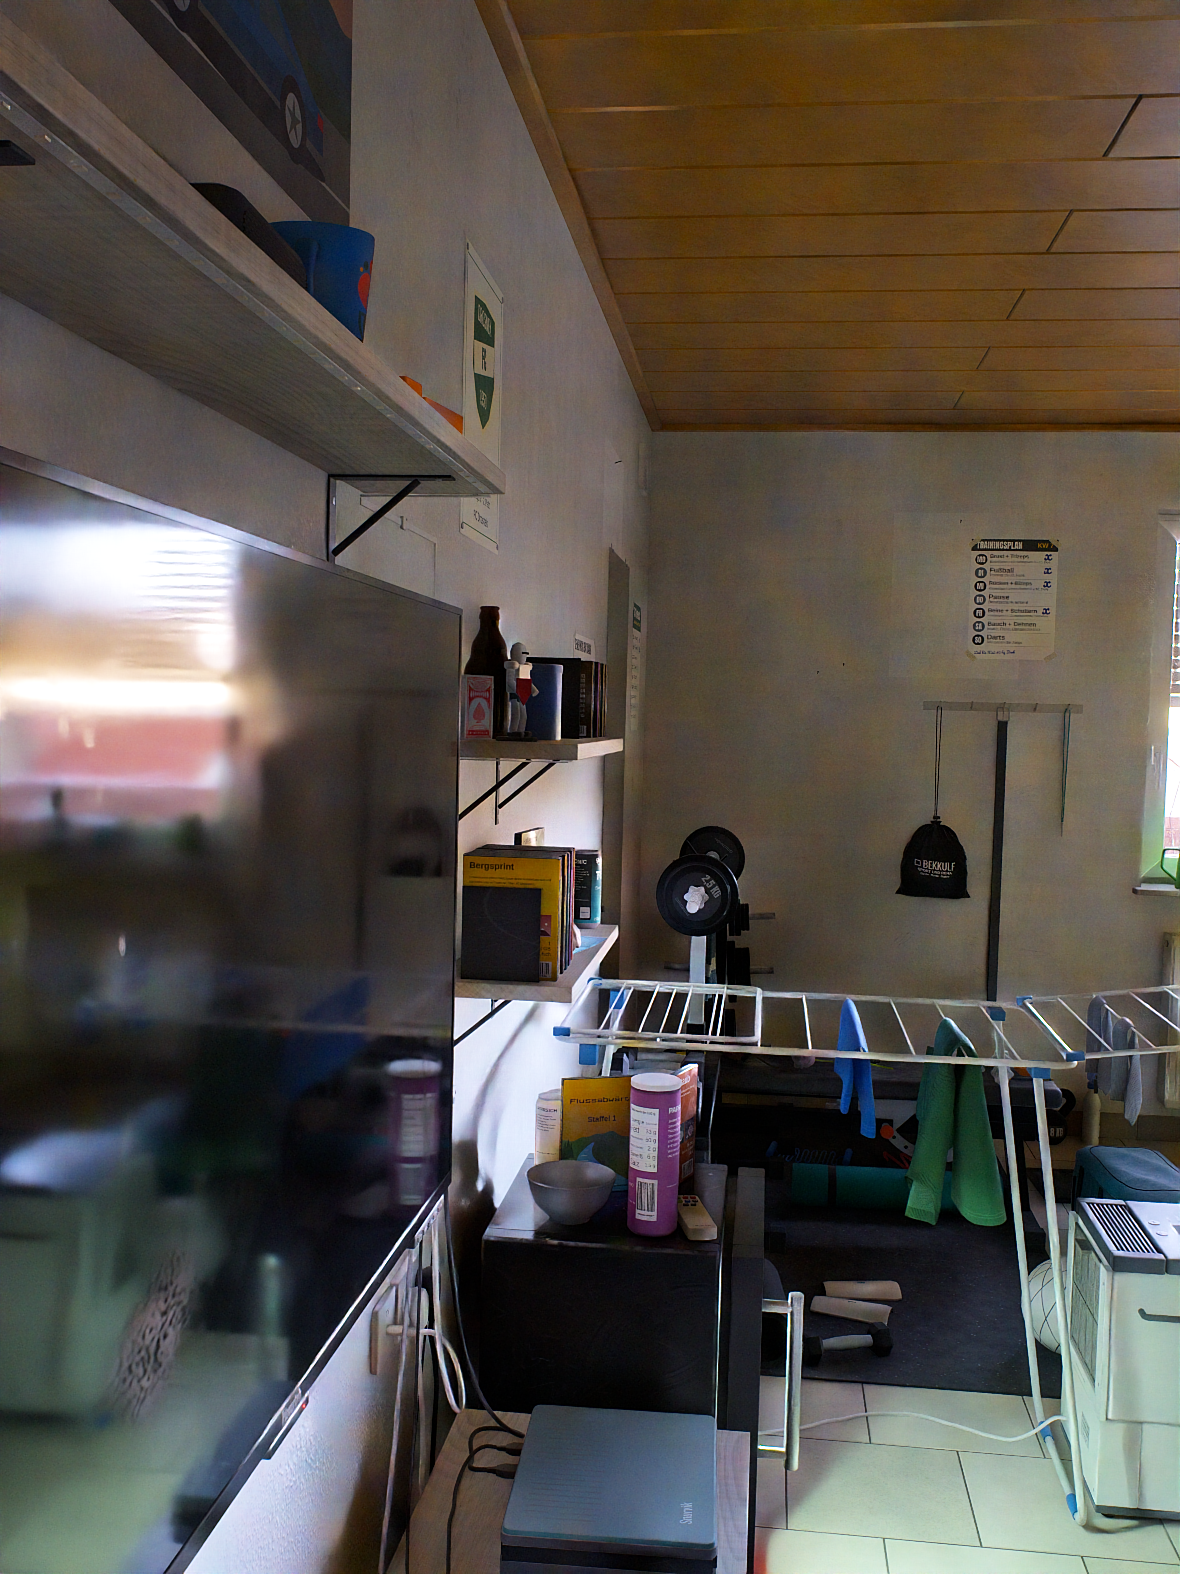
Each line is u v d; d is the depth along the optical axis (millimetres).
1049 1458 2921
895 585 5190
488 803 2398
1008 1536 2634
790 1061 4335
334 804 1163
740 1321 2139
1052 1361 3349
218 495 1196
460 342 2080
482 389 2235
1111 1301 2673
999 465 5125
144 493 1056
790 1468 2177
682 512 5268
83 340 956
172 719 842
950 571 5164
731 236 3172
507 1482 1828
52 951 708
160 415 1079
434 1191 1569
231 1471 977
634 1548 1600
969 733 5186
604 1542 1603
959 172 2770
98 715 749
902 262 3323
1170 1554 2590
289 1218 1083
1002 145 2636
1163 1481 2674
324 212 1442
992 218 3018
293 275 1017
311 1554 1546
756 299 3646
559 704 2185
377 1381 1799
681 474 5262
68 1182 732
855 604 5211
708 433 5242
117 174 654
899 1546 2594
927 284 3486
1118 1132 5188
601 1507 1662
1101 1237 2762
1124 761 5127
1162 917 5139
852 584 5209
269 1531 1407
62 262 788
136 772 796
